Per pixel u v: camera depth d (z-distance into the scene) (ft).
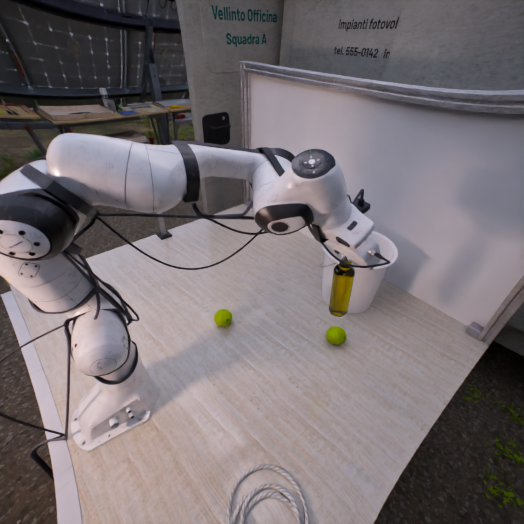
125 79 13.910
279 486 2.516
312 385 3.242
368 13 5.062
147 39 12.243
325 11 5.533
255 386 3.213
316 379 3.298
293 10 5.975
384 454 2.756
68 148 1.466
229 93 6.358
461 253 3.658
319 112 4.349
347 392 3.195
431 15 4.266
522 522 4.626
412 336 3.806
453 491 4.695
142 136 11.836
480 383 6.015
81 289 2.032
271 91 4.860
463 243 3.597
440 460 4.954
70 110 10.977
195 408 3.017
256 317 3.961
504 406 5.648
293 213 1.768
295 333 3.775
